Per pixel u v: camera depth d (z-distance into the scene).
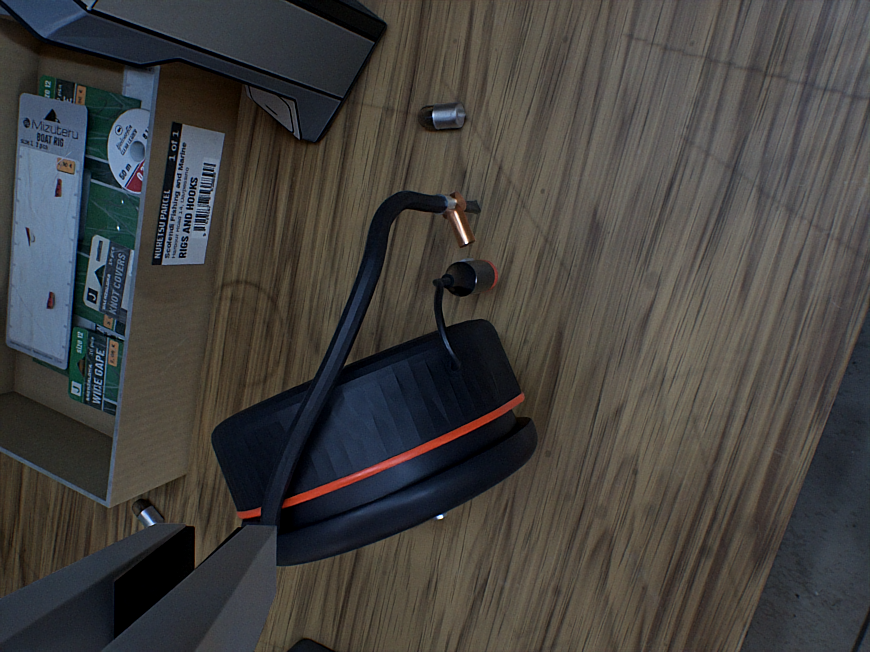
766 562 0.439
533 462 0.493
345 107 0.516
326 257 0.540
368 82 0.505
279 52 0.422
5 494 0.741
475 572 0.524
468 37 0.471
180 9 0.346
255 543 0.129
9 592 0.762
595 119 0.445
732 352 0.430
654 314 0.446
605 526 0.478
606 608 0.486
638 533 0.469
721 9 0.408
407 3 0.485
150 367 0.550
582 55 0.443
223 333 0.591
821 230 0.402
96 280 0.610
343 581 0.575
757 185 0.412
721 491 0.444
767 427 0.428
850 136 0.390
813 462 1.189
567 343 0.472
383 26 0.485
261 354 0.578
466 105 0.478
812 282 0.407
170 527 0.141
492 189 0.479
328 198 0.532
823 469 1.184
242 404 0.593
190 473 0.629
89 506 0.690
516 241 0.477
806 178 0.402
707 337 0.435
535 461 0.493
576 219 0.458
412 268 0.511
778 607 1.243
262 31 0.400
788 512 0.430
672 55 0.421
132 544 0.128
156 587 0.124
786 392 0.421
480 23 0.466
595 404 0.470
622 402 0.462
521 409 0.492
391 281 0.520
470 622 0.532
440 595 0.539
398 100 0.498
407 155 0.501
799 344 0.415
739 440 0.436
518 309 0.483
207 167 0.541
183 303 0.562
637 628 0.479
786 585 1.233
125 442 0.550
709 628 0.459
